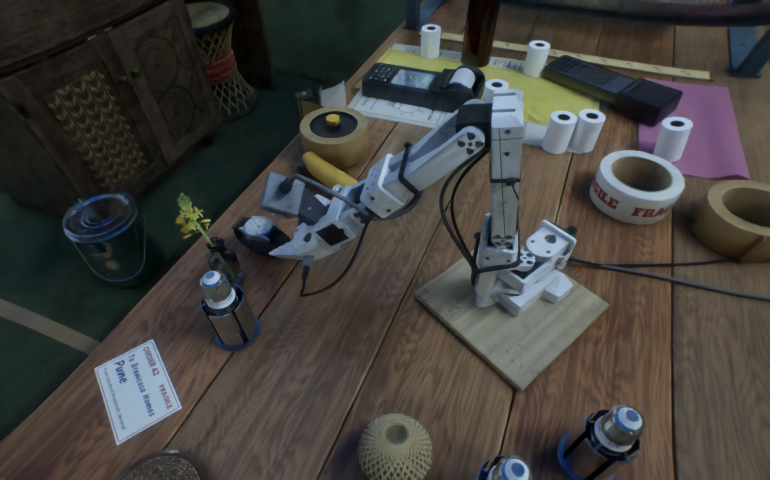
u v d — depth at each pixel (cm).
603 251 59.4
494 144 35.2
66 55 137.2
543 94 85.8
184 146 192.4
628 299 54.3
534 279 49.2
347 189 48.1
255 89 246.4
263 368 49.2
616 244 60.2
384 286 56.3
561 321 51.3
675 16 86.9
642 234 61.3
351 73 240.3
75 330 145.4
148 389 47.7
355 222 45.2
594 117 71.5
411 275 57.4
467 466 42.1
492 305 53.0
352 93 87.9
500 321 51.5
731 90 85.2
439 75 85.5
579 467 39.6
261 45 228.4
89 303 152.5
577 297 53.5
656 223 62.7
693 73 89.1
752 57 85.6
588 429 38.7
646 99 76.7
